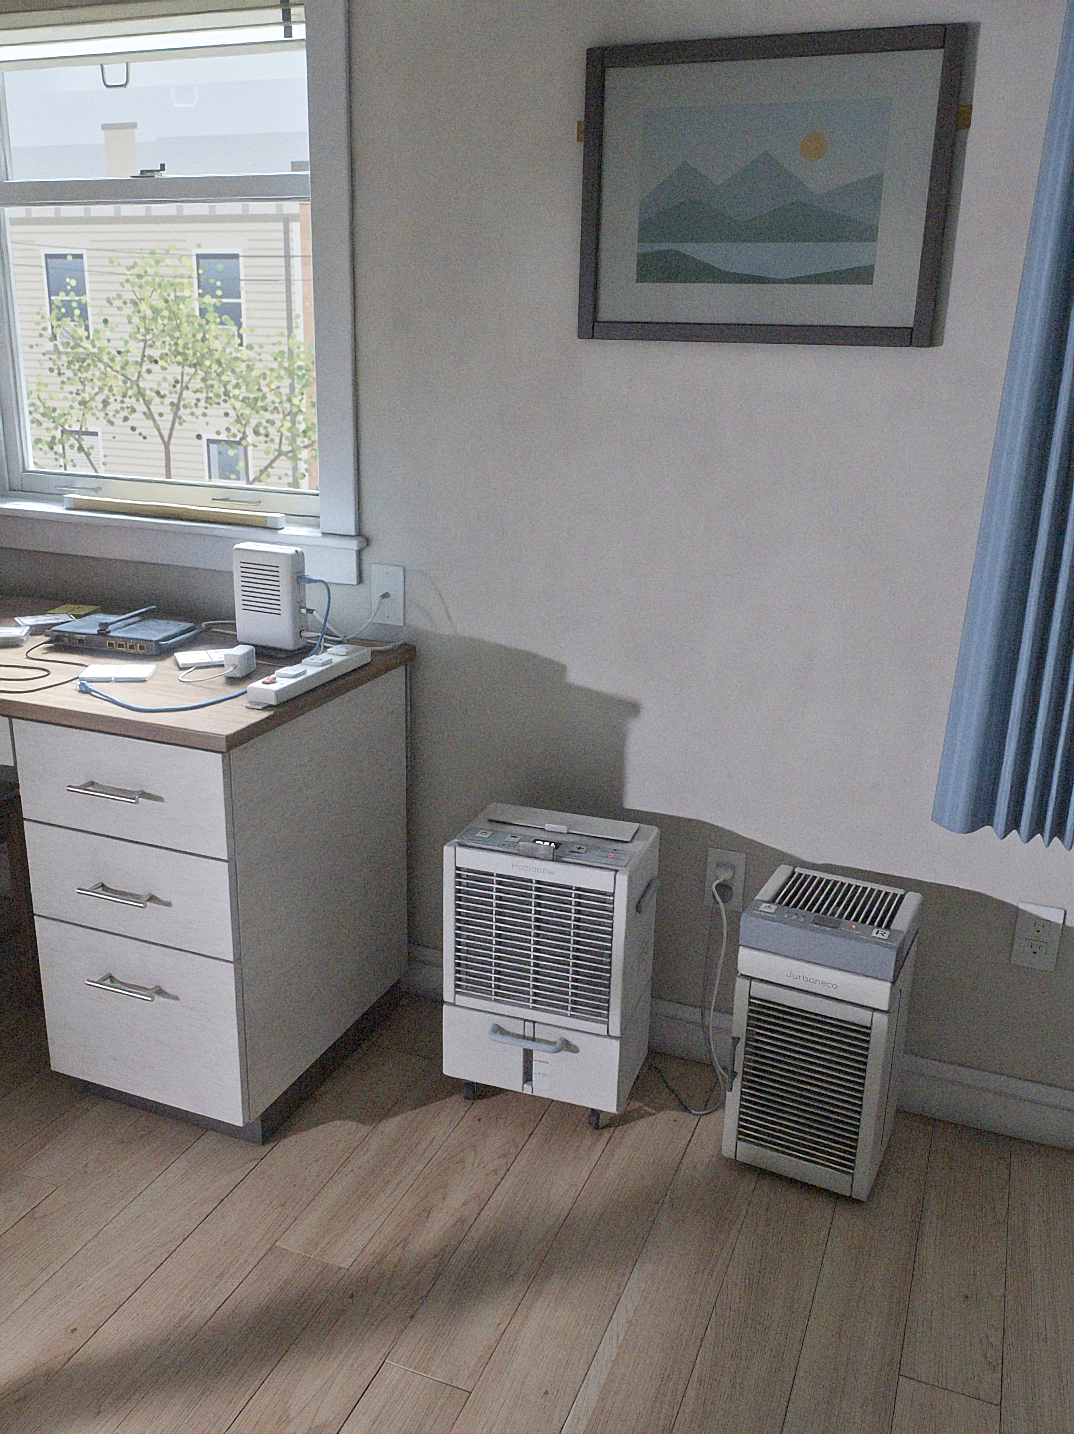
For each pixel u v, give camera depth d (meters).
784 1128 1.938
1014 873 1.981
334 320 2.149
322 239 2.116
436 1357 1.615
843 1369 1.612
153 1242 1.805
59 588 2.575
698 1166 2.000
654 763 2.168
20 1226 1.831
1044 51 1.661
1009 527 1.720
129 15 2.184
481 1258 1.790
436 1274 1.757
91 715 1.819
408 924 2.470
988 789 1.884
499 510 2.148
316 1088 2.171
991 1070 2.087
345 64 2.019
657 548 2.058
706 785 2.142
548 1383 1.579
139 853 1.865
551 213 1.972
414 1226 1.850
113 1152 2.000
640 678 2.134
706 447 1.981
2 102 2.455
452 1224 1.856
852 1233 1.859
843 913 1.932
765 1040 1.911
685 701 2.114
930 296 1.776
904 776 2.005
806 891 2.031
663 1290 1.738
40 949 2.007
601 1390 1.570
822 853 2.095
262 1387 1.562
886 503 1.899
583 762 2.221
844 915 1.878
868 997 1.810
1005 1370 1.616
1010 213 1.729
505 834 2.042
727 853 2.157
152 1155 1.995
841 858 2.085
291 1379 1.575
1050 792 1.836
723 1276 1.767
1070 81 1.538
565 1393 1.564
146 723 1.785
